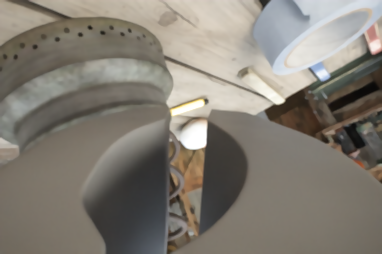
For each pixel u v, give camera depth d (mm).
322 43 300
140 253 83
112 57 174
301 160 53
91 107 169
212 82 364
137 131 67
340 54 478
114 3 176
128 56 182
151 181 81
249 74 358
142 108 99
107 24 184
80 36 191
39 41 168
